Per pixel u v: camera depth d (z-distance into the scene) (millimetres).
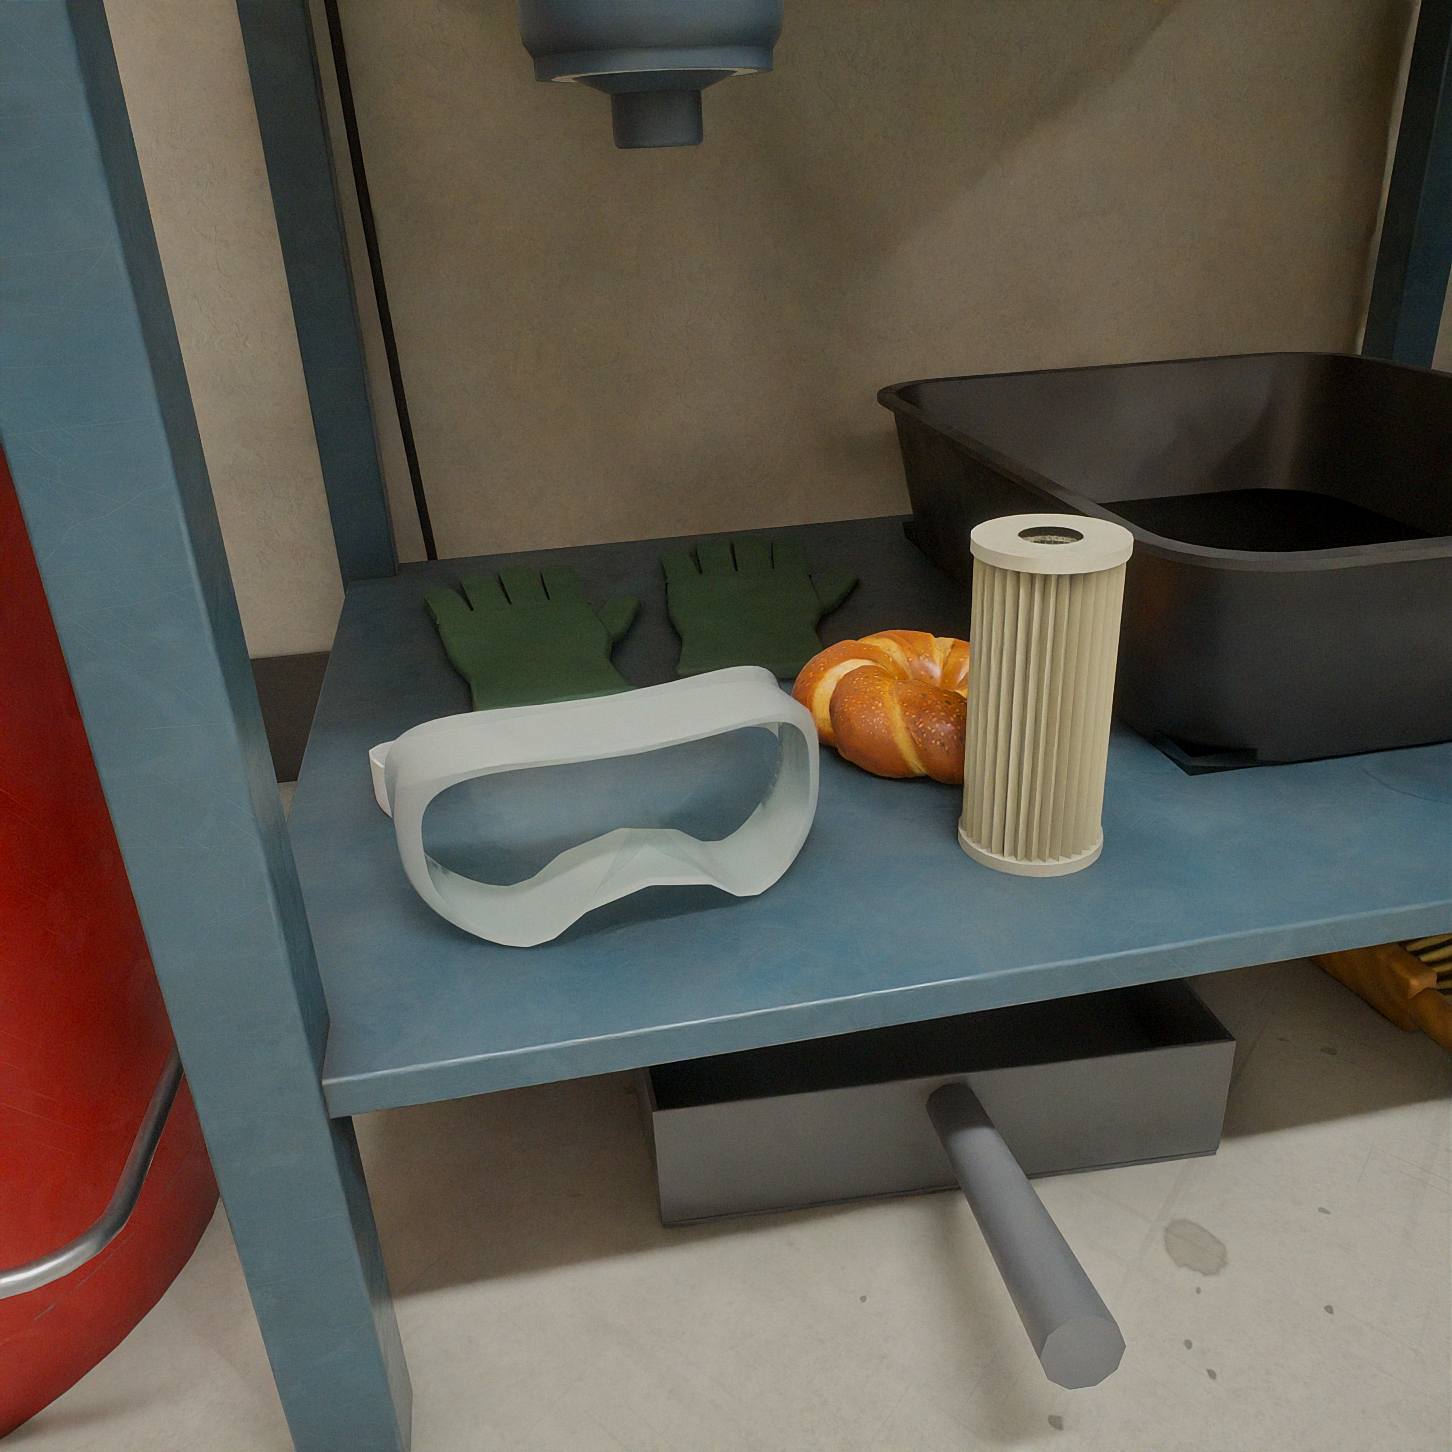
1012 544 413
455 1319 492
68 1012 445
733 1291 499
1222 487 868
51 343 266
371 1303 400
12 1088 427
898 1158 529
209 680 303
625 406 868
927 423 690
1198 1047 525
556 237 814
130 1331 493
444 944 424
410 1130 589
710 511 911
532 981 403
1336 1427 436
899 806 499
